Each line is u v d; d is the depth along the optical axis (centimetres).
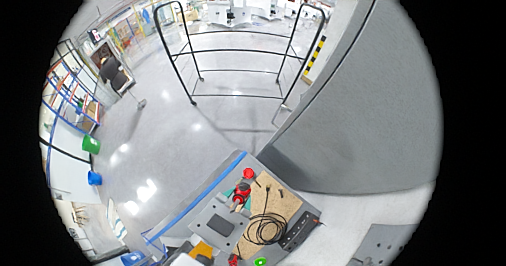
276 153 51.4
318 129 23.2
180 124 136.0
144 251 54.1
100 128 125.1
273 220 32.2
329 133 21.2
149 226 77.4
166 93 157.3
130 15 244.8
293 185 68.6
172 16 345.7
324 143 24.3
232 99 153.3
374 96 8.8
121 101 152.9
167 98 153.1
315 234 25.6
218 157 121.7
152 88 163.1
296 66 195.5
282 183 38.5
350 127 15.7
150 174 107.1
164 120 137.6
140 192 95.2
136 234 65.3
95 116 121.4
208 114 142.8
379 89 7.6
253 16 366.4
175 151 121.6
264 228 30.9
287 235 28.1
